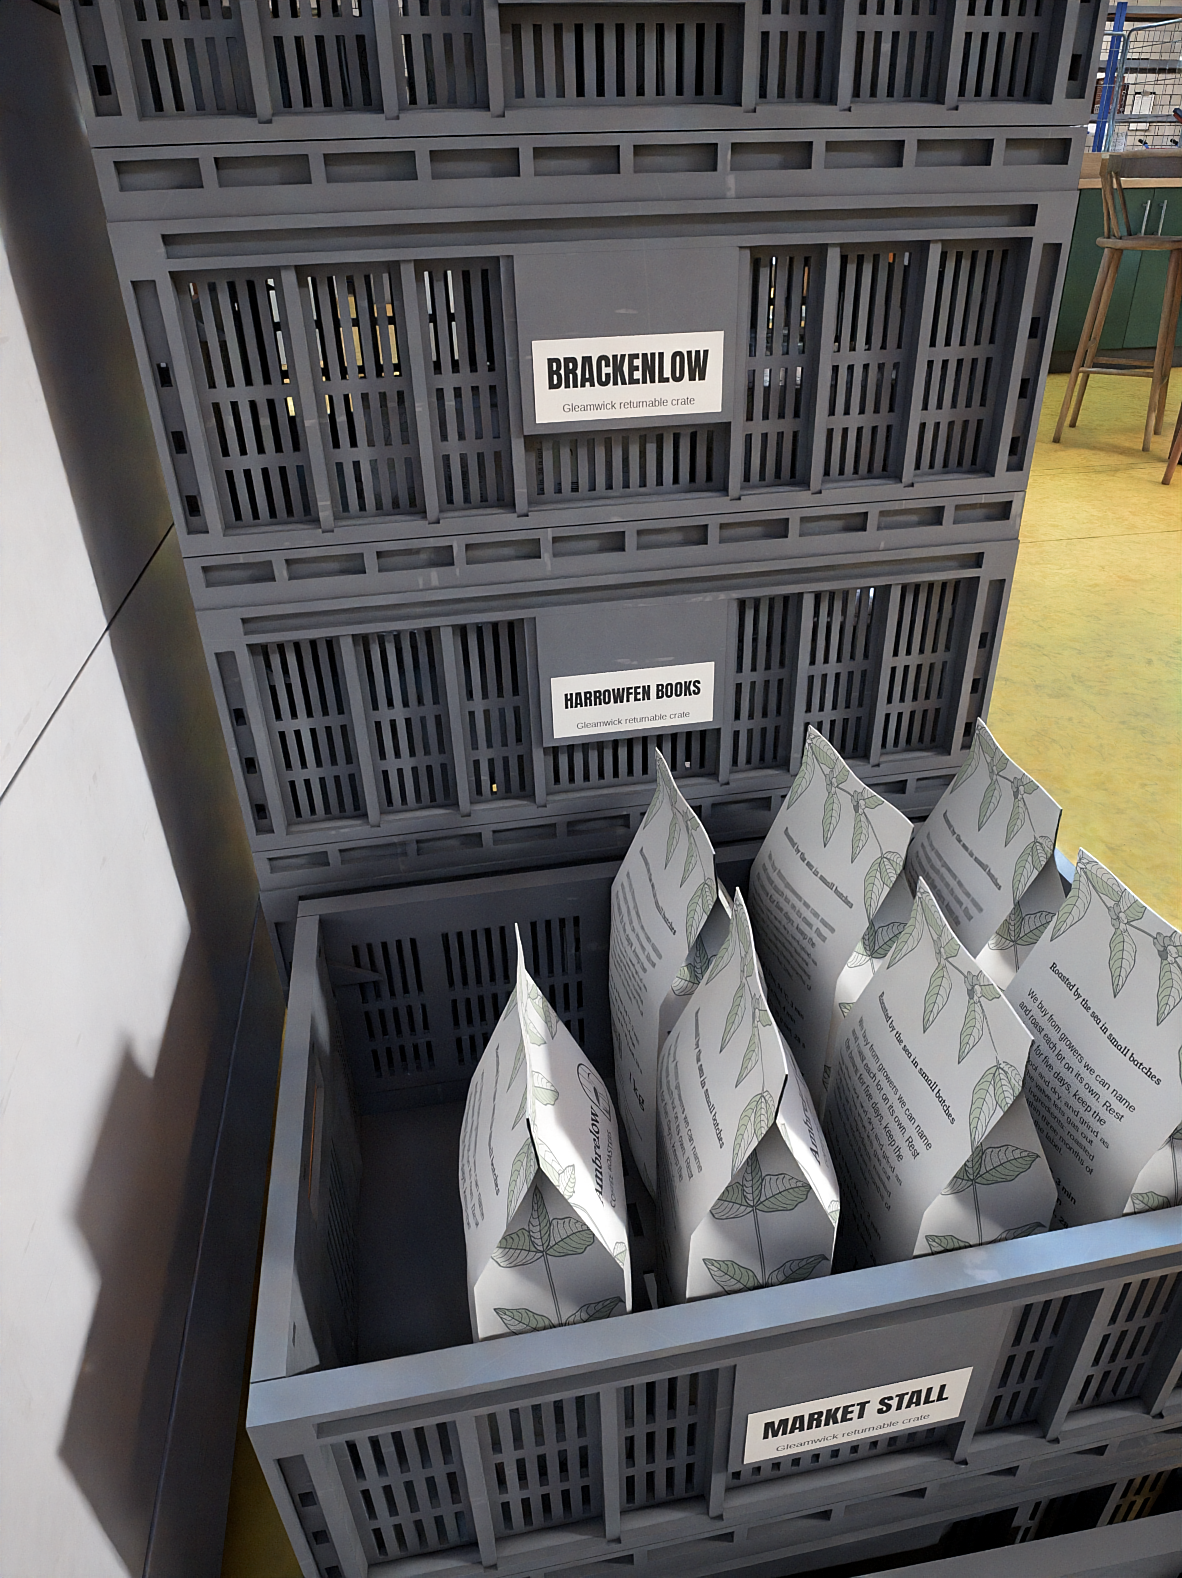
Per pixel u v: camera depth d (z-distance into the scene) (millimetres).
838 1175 657
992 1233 571
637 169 619
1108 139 6954
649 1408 674
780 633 797
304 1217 574
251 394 646
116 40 536
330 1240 657
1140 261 5159
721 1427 537
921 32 616
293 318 619
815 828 753
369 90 690
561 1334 492
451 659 745
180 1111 756
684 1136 569
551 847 839
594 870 821
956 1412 570
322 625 717
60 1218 527
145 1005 704
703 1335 489
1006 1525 677
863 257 674
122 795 706
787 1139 516
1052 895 709
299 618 713
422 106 589
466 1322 729
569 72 594
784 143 626
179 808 849
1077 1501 707
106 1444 549
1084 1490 696
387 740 780
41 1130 517
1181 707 2070
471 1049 929
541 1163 477
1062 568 2799
